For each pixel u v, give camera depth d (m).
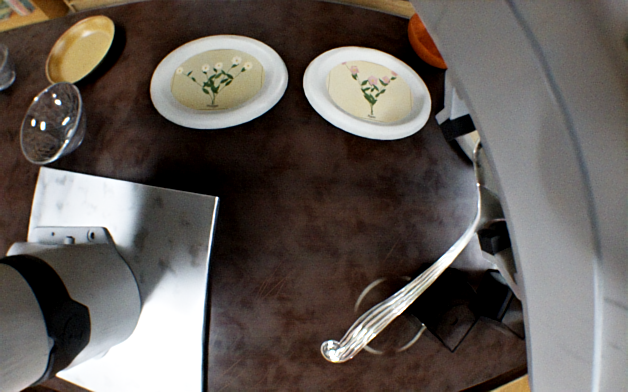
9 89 0.248
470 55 0.057
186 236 0.278
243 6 0.350
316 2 0.376
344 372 0.302
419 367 0.321
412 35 0.340
